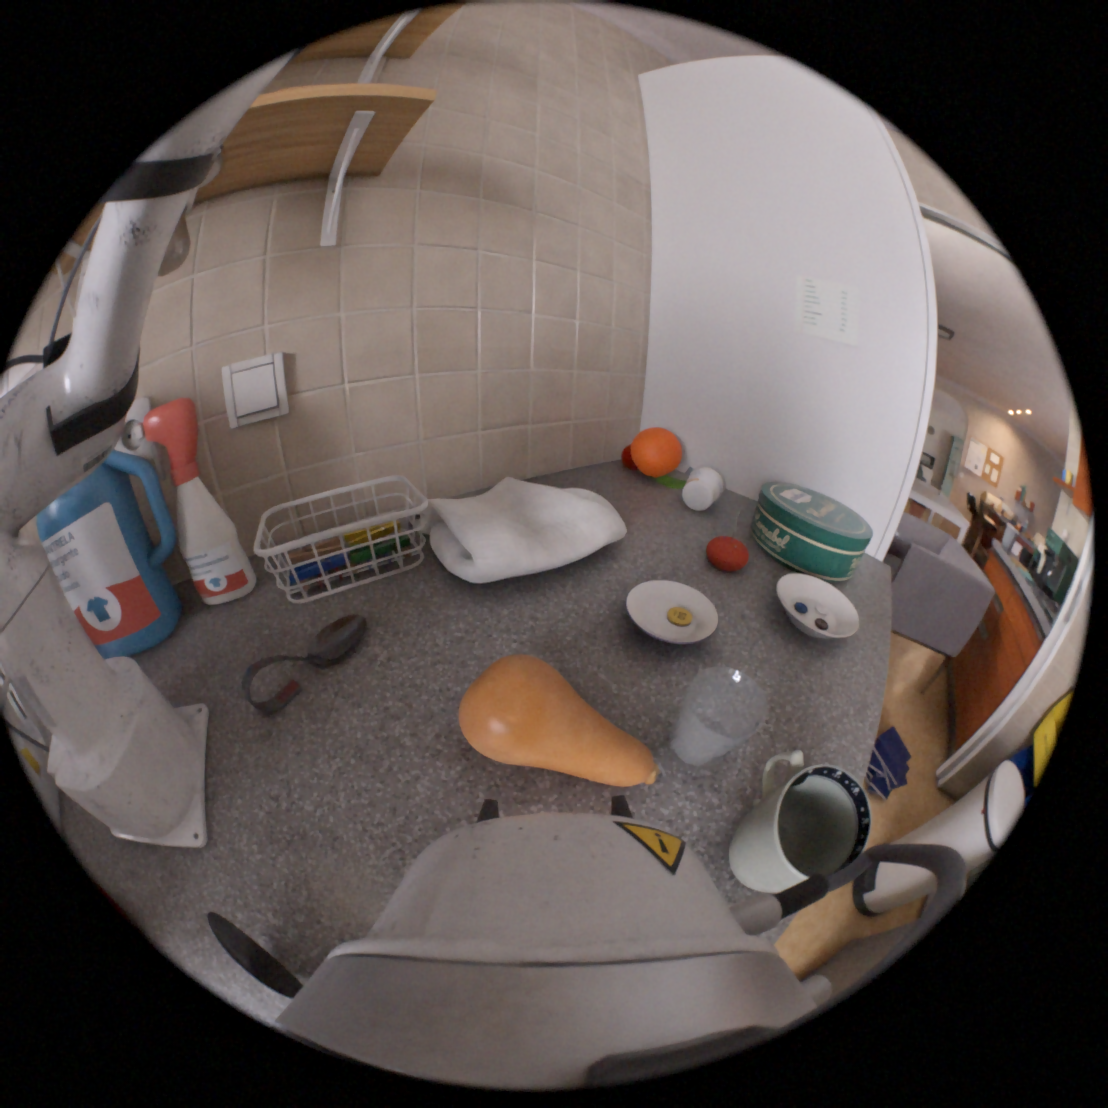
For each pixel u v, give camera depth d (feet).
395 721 0.659
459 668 0.812
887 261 0.590
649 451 1.883
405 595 1.055
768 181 0.817
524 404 1.801
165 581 0.751
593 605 1.039
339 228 0.811
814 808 0.341
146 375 0.587
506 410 1.752
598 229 1.462
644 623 0.929
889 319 0.785
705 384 1.920
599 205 1.363
